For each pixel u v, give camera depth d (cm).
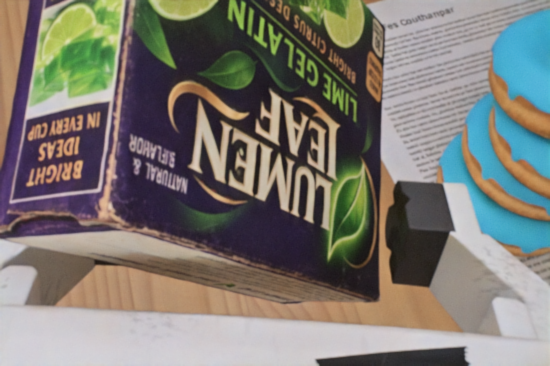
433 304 42.2
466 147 42.4
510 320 11.3
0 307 9.9
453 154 44.4
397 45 52.9
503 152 37.8
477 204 42.1
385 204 45.6
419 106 50.1
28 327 9.6
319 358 9.4
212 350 9.4
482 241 12.8
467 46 53.5
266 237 11.2
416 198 13.7
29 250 11.8
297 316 40.9
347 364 9.4
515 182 39.4
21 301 10.8
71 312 9.9
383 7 54.8
